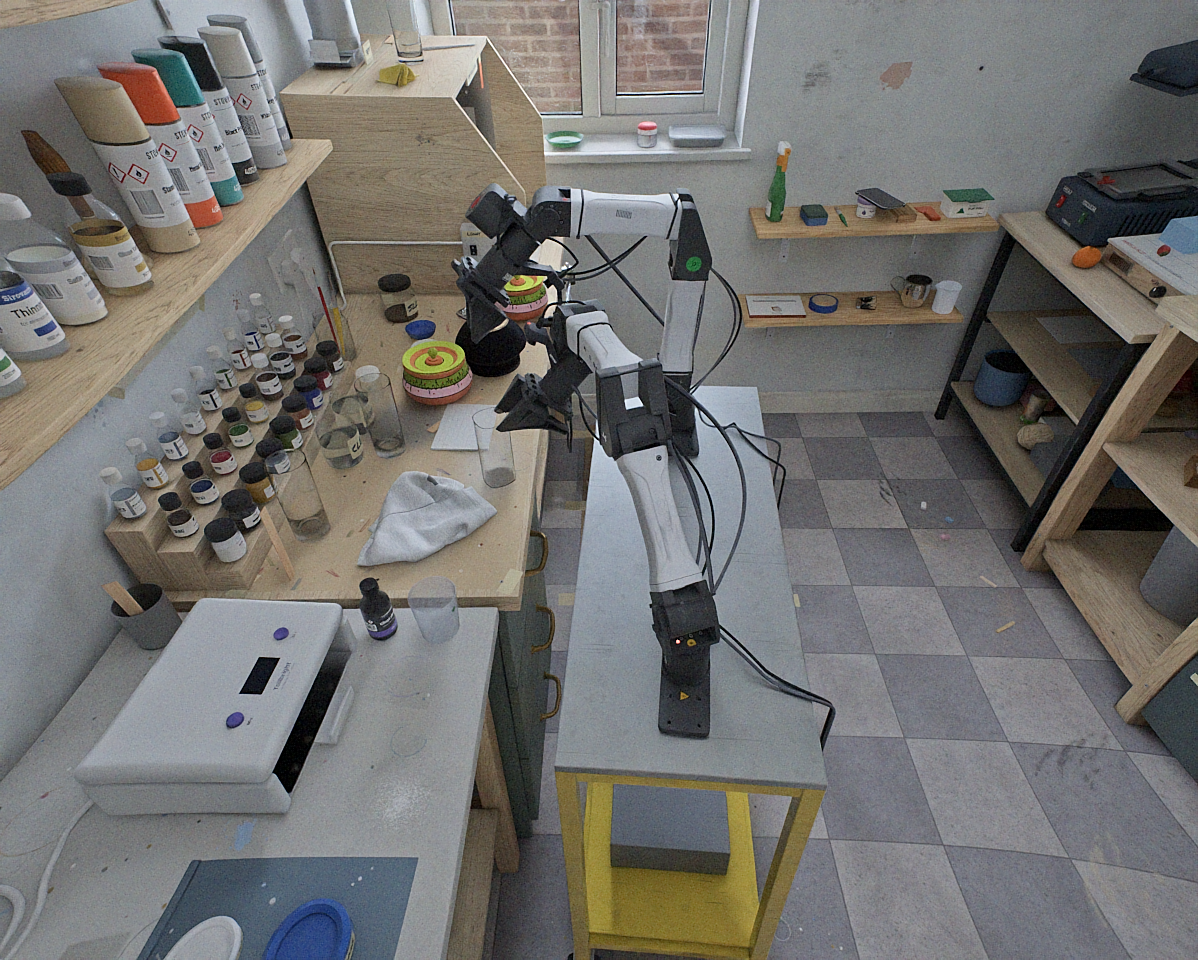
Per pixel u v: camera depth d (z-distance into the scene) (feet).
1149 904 5.408
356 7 6.799
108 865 2.820
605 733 3.204
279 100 5.451
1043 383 7.413
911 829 5.637
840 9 6.774
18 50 3.368
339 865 2.749
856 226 7.455
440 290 6.196
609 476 4.507
